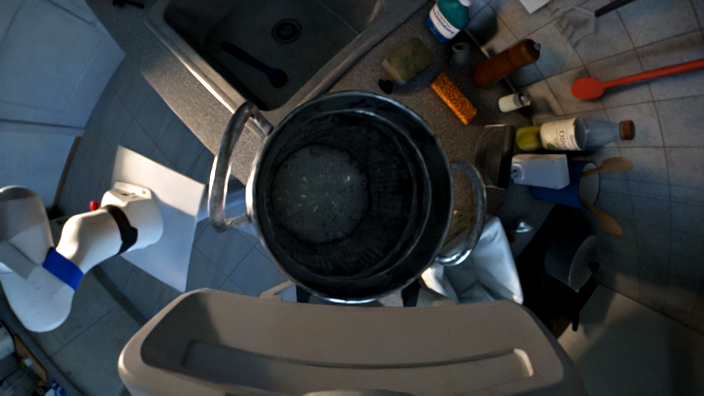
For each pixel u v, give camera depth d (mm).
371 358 74
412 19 397
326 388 62
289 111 404
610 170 245
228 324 84
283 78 537
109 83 1061
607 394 313
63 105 797
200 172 1252
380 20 390
